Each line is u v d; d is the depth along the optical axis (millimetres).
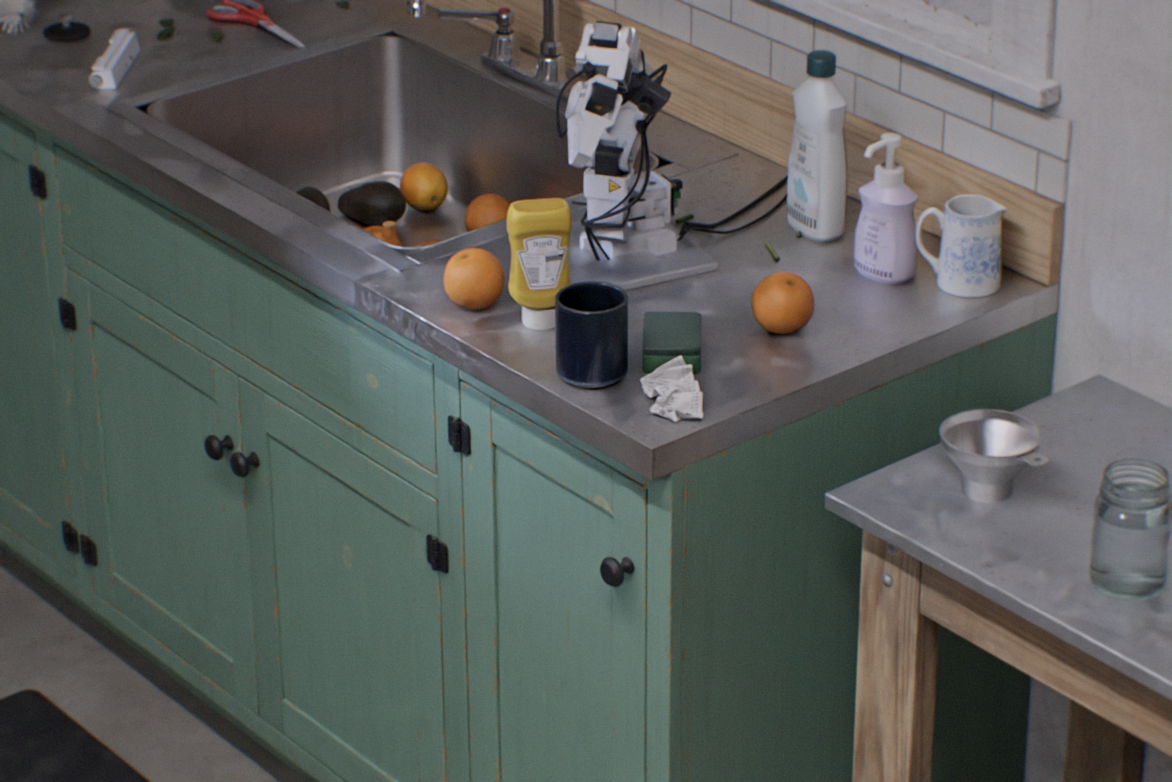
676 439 3387
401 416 3800
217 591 4327
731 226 3861
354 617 4050
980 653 3883
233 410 4123
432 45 4385
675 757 3579
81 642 4754
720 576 3515
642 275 3716
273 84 4328
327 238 3839
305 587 4128
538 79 4234
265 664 4269
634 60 3650
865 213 3701
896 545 3396
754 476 3490
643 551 3487
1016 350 3710
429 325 3637
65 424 4526
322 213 3896
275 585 4182
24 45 4404
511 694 3807
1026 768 4035
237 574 4253
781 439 3497
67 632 4779
